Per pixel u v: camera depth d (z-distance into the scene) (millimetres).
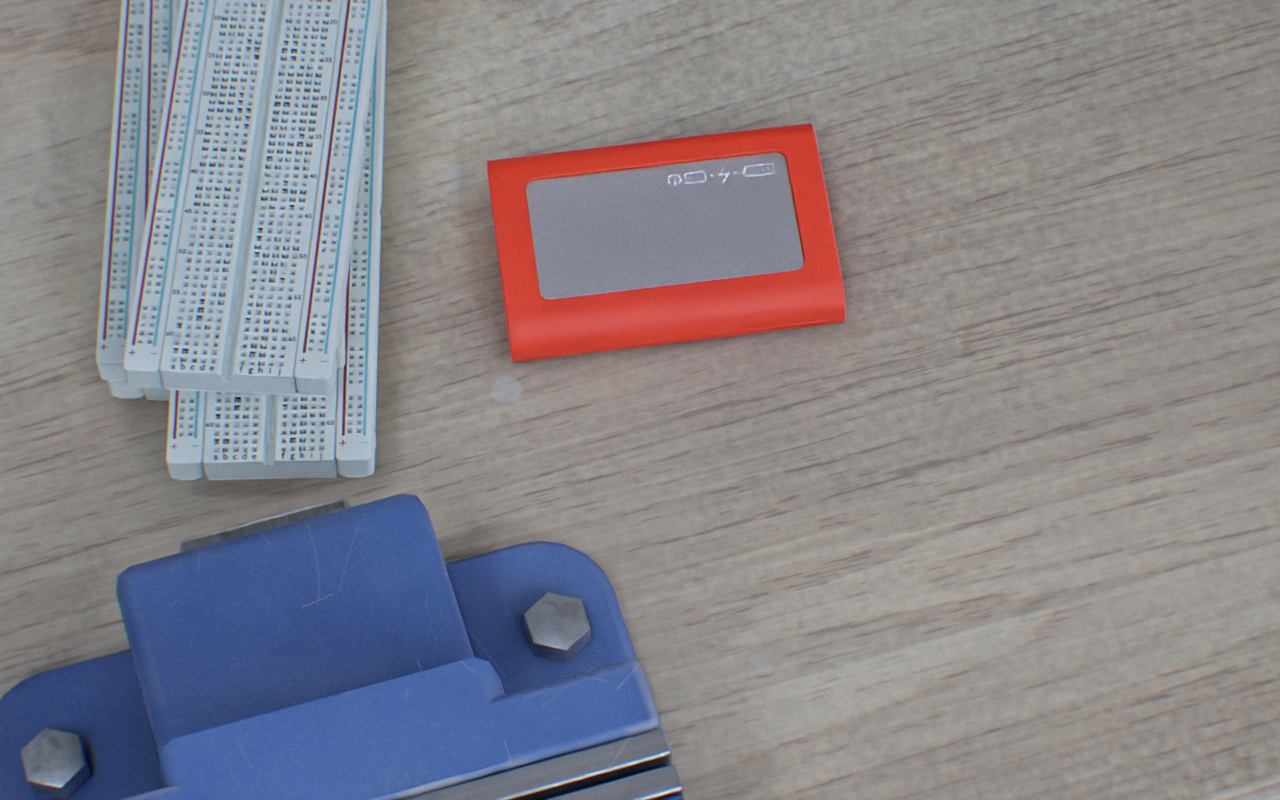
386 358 1017
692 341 1018
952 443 1000
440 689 827
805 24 1072
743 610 976
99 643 974
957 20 1072
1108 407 1005
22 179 1050
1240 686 961
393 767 817
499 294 1027
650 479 996
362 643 890
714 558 984
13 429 1008
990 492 992
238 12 1008
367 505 915
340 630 892
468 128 1056
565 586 964
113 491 998
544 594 963
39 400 1013
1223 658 966
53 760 933
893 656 968
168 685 885
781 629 973
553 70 1066
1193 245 1031
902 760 953
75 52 1072
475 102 1060
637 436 1003
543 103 1060
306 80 997
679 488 995
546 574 966
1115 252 1031
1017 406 1006
